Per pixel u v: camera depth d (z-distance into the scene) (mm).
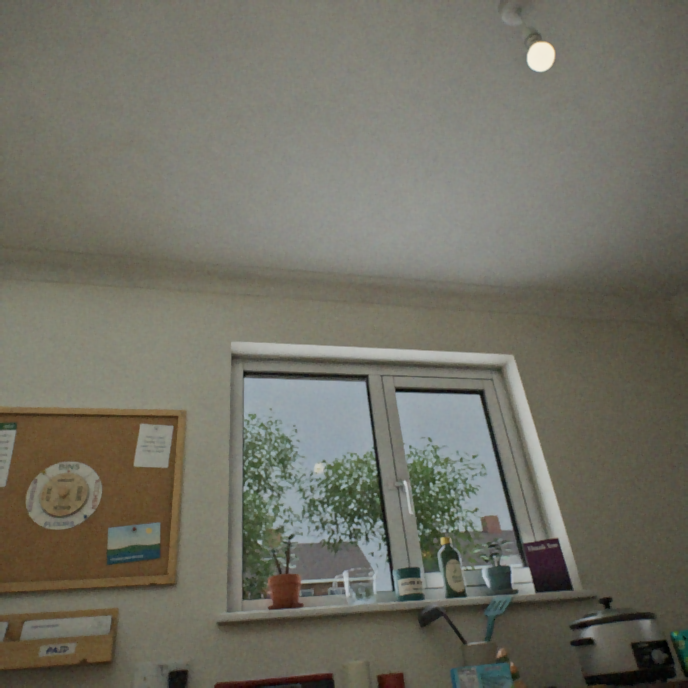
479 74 1682
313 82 1655
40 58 1524
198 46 1536
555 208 2183
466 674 1372
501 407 2448
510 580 1920
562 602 1919
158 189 1929
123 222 2040
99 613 1589
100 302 2145
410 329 2420
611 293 2699
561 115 1830
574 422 2349
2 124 1675
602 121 1864
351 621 1735
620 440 2352
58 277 2152
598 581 1989
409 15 1519
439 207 2122
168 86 1624
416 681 1686
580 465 2239
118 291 2190
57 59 1530
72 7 1425
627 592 1992
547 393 2400
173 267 2246
